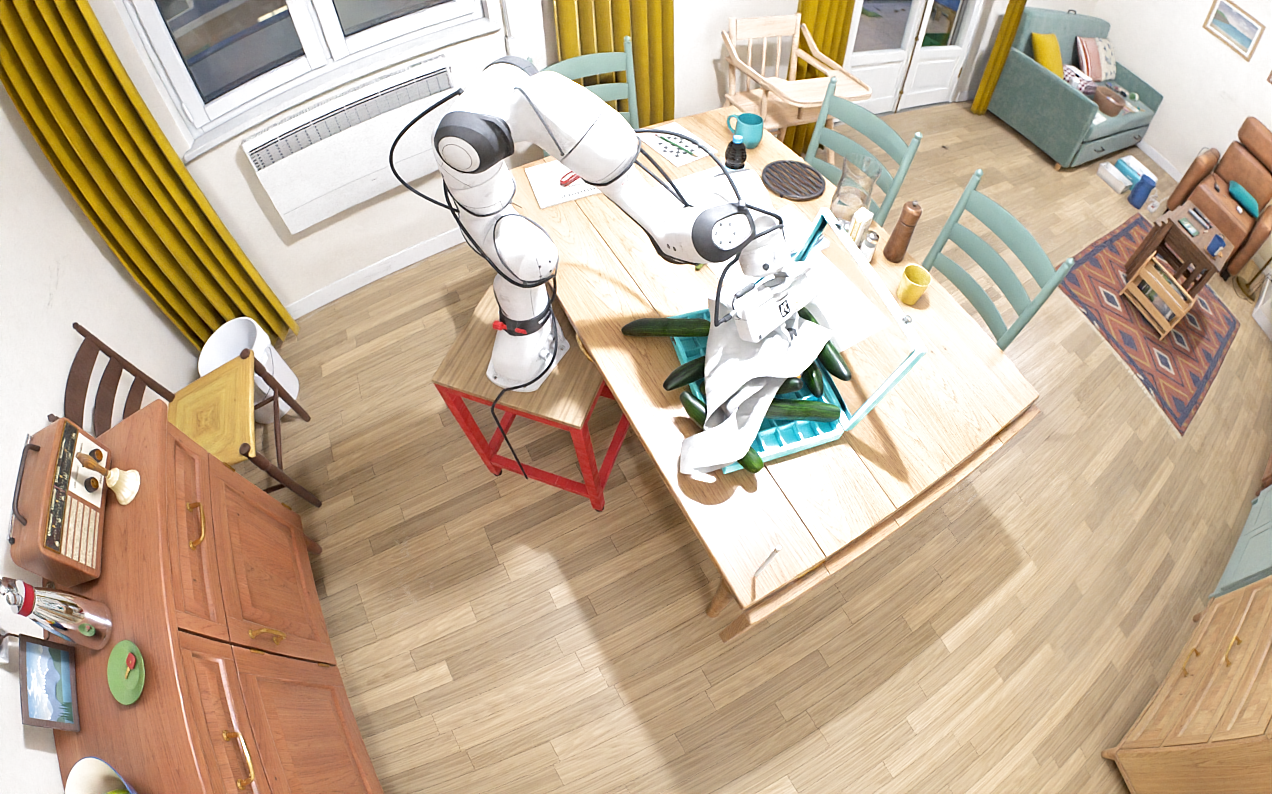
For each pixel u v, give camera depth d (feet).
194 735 1.889
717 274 3.928
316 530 5.433
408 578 5.168
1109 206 8.537
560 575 5.193
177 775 1.710
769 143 4.885
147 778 1.657
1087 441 5.687
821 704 4.409
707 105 7.876
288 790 2.395
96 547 2.282
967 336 3.590
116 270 4.496
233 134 4.582
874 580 5.023
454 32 5.206
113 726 1.776
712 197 2.633
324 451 5.971
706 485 3.067
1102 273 7.363
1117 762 3.273
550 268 3.238
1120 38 9.102
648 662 4.720
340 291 7.254
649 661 4.725
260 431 6.137
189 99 4.133
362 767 3.404
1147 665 4.035
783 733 4.290
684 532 5.401
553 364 4.129
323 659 3.850
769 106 6.460
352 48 4.866
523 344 3.901
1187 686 3.164
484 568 5.235
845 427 3.099
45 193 3.160
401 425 6.143
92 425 3.491
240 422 4.505
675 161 4.695
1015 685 4.251
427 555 5.304
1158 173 9.699
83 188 3.449
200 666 2.319
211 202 5.102
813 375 3.194
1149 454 5.499
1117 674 4.072
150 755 1.737
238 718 2.381
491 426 6.108
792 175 4.594
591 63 5.352
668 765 4.186
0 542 1.918
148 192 4.134
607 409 6.187
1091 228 8.061
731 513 2.972
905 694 4.374
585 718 4.443
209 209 4.676
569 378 4.093
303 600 4.082
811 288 3.091
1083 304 6.953
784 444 3.091
